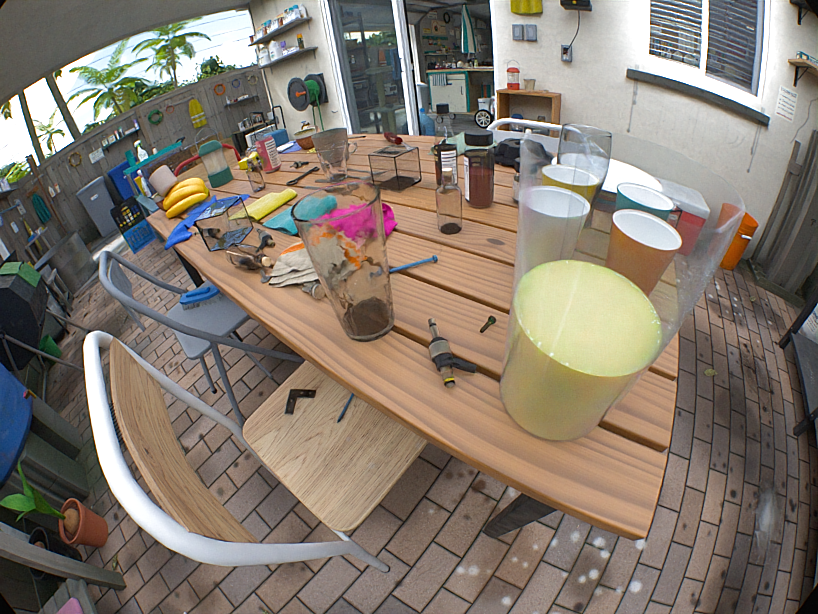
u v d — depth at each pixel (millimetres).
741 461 581
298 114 3331
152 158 2399
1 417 411
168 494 169
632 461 189
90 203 3055
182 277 1949
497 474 211
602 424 226
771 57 494
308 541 719
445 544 691
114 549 579
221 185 923
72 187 2986
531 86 1678
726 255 1265
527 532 677
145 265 2263
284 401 600
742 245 1148
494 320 317
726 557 374
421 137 968
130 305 515
